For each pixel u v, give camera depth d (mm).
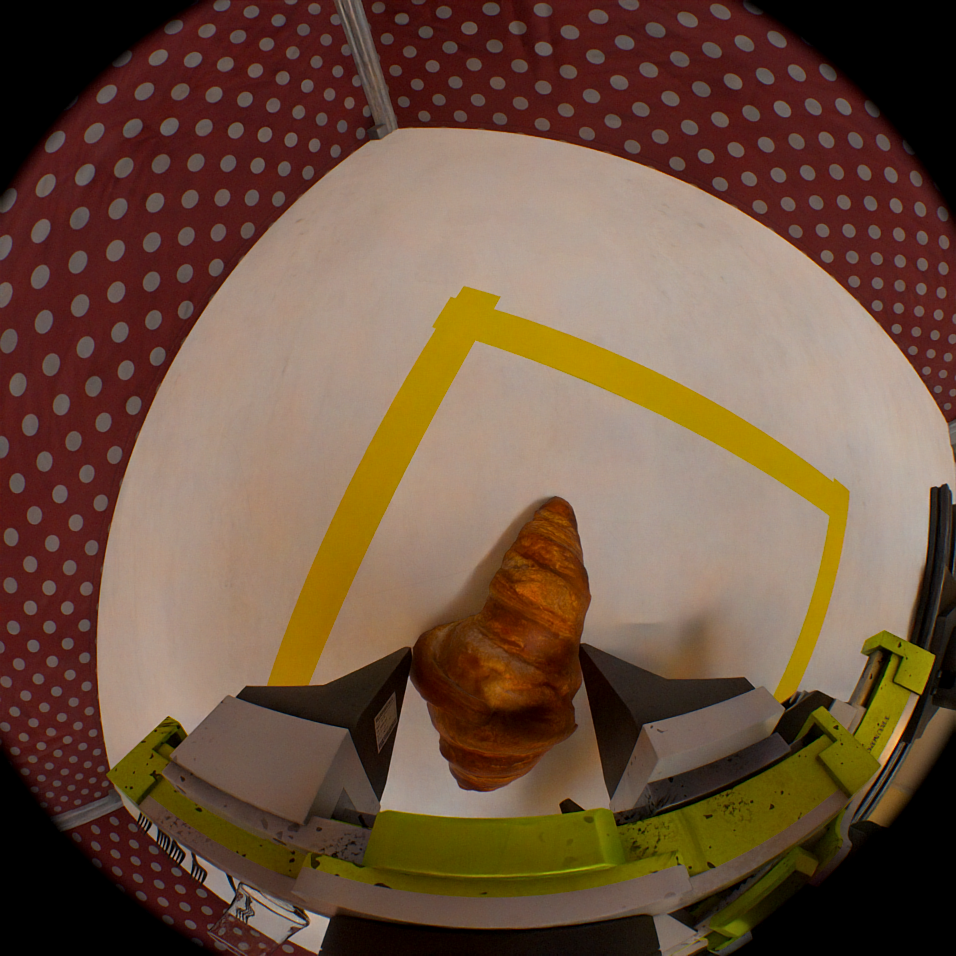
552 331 182
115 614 174
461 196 218
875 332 159
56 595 123
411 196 224
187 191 137
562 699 107
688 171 197
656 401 168
